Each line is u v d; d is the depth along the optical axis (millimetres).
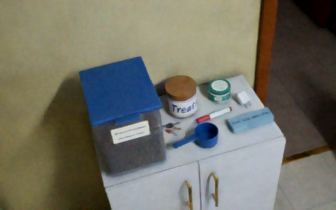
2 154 1574
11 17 1218
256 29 1516
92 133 1490
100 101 1210
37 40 1293
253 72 1662
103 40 1361
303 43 2995
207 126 1427
